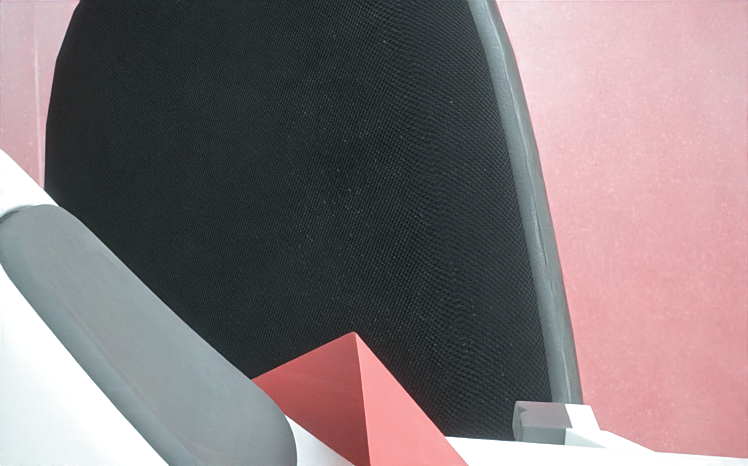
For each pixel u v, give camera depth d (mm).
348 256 518
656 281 1836
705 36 1997
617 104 1890
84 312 107
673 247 1865
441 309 482
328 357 127
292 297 544
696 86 1962
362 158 514
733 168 1951
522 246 490
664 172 1893
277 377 132
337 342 126
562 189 1810
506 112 505
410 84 500
